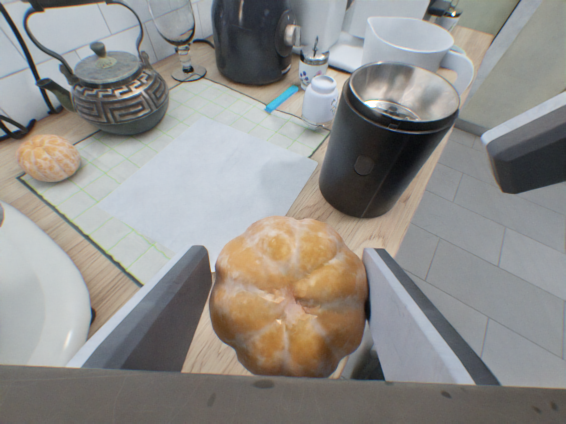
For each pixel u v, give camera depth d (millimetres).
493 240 1380
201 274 88
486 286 1234
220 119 457
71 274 265
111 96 353
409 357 57
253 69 485
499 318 1152
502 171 60
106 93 353
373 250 89
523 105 1615
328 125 416
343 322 76
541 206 1523
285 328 76
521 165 57
